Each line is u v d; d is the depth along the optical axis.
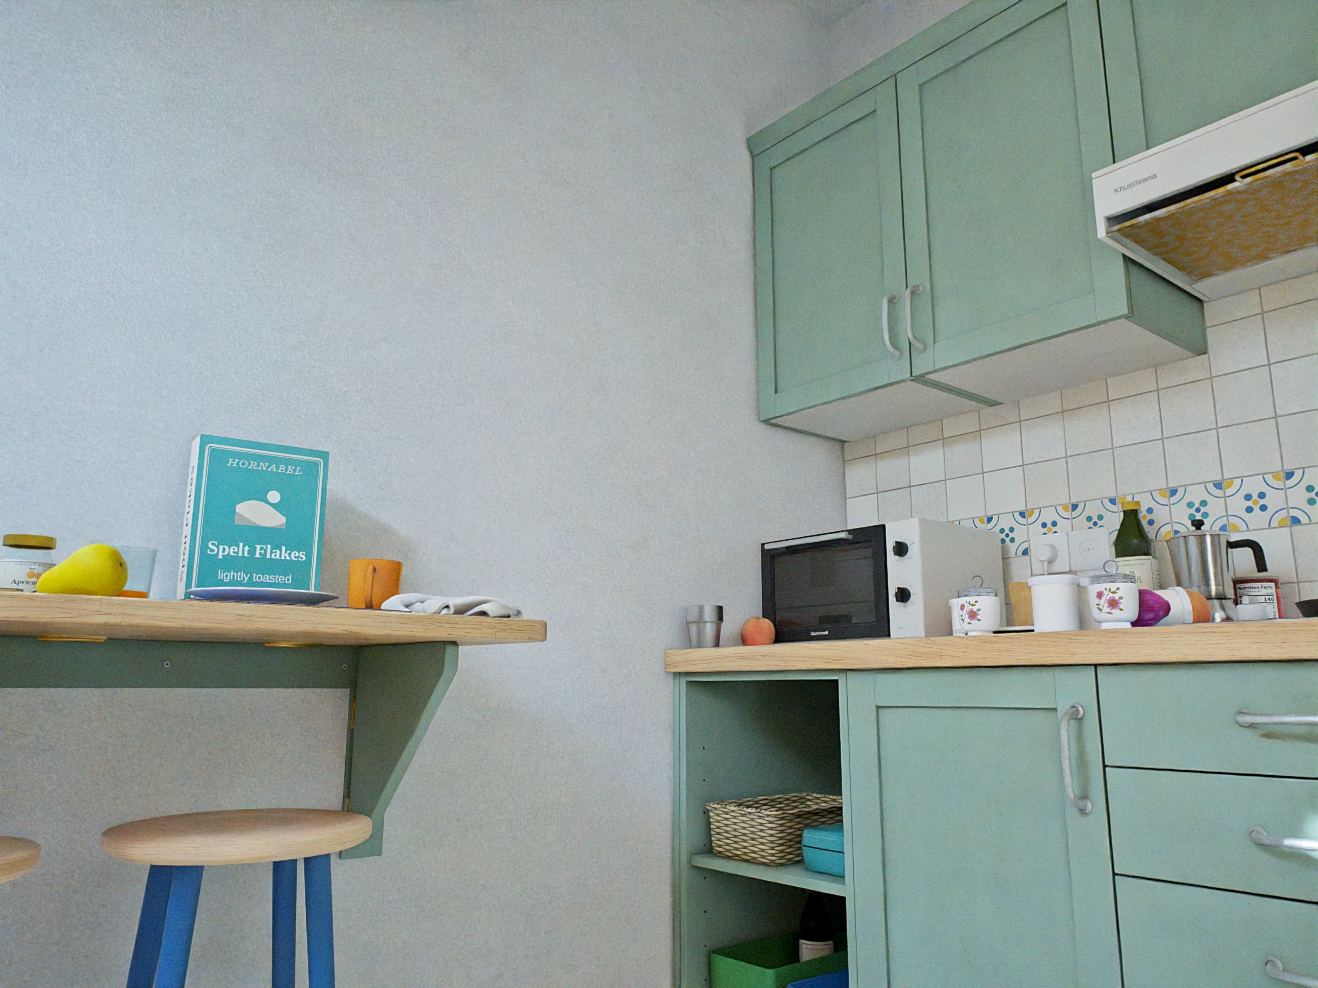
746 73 2.538
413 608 1.399
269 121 1.686
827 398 2.176
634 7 2.308
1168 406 1.910
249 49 1.683
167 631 1.186
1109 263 1.703
